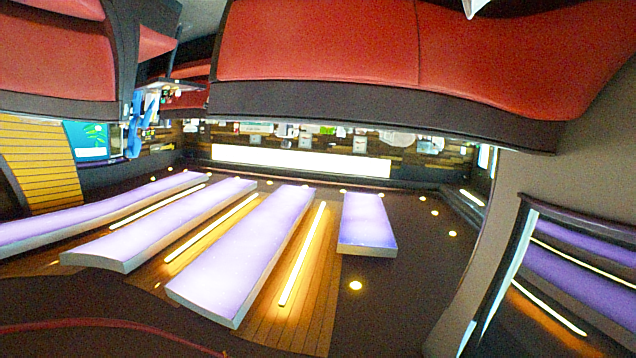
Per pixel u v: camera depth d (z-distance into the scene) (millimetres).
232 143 8426
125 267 1693
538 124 618
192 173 6164
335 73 703
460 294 1178
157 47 1201
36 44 910
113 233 2130
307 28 682
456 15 584
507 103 610
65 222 2304
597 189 544
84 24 914
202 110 2723
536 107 583
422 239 3859
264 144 8234
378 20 644
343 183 7699
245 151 8334
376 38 657
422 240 3819
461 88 642
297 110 770
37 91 987
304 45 694
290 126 4520
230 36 726
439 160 8512
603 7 528
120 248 1886
